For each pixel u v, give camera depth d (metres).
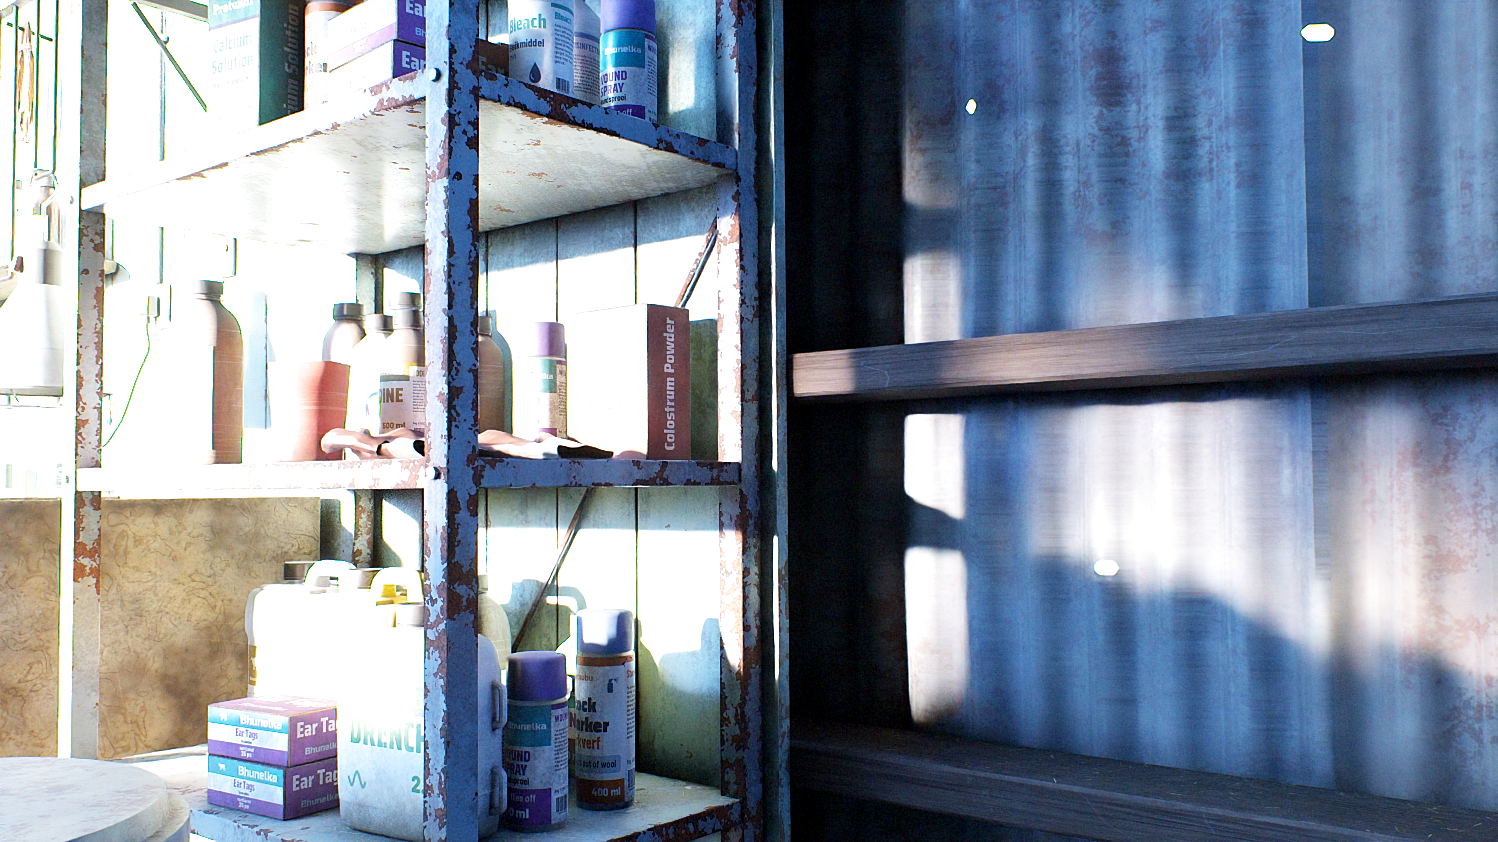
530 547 1.713
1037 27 1.447
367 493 1.926
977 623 1.466
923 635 1.512
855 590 1.592
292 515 1.953
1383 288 1.216
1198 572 1.317
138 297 2.468
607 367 1.465
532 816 1.281
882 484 1.564
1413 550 1.184
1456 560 1.174
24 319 1.932
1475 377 1.163
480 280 1.798
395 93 1.185
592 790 1.367
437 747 1.110
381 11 1.260
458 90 1.135
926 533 1.515
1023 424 1.443
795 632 1.651
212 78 1.461
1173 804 1.170
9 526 1.642
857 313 1.597
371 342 1.601
